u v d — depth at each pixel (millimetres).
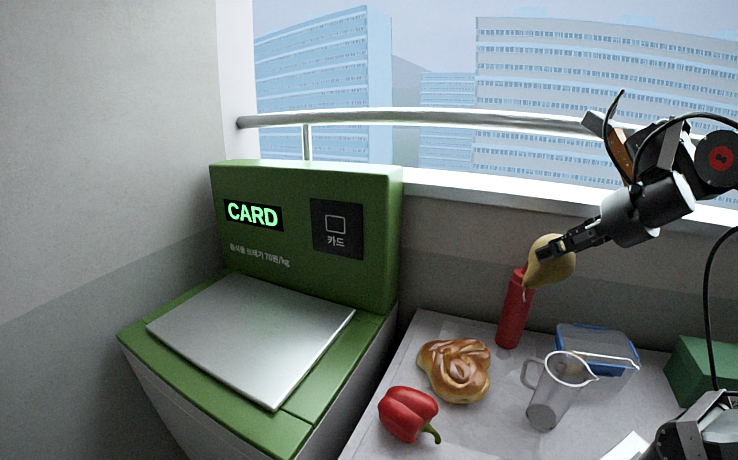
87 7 406
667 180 233
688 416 187
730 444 137
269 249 716
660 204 241
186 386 431
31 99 364
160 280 687
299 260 681
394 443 375
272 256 719
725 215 383
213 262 850
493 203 544
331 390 443
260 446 343
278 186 638
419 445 369
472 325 622
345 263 623
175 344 505
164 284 699
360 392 558
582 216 471
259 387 427
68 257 471
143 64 553
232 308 627
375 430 398
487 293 617
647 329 464
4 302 357
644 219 262
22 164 372
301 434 365
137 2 494
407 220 650
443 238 625
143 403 640
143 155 604
